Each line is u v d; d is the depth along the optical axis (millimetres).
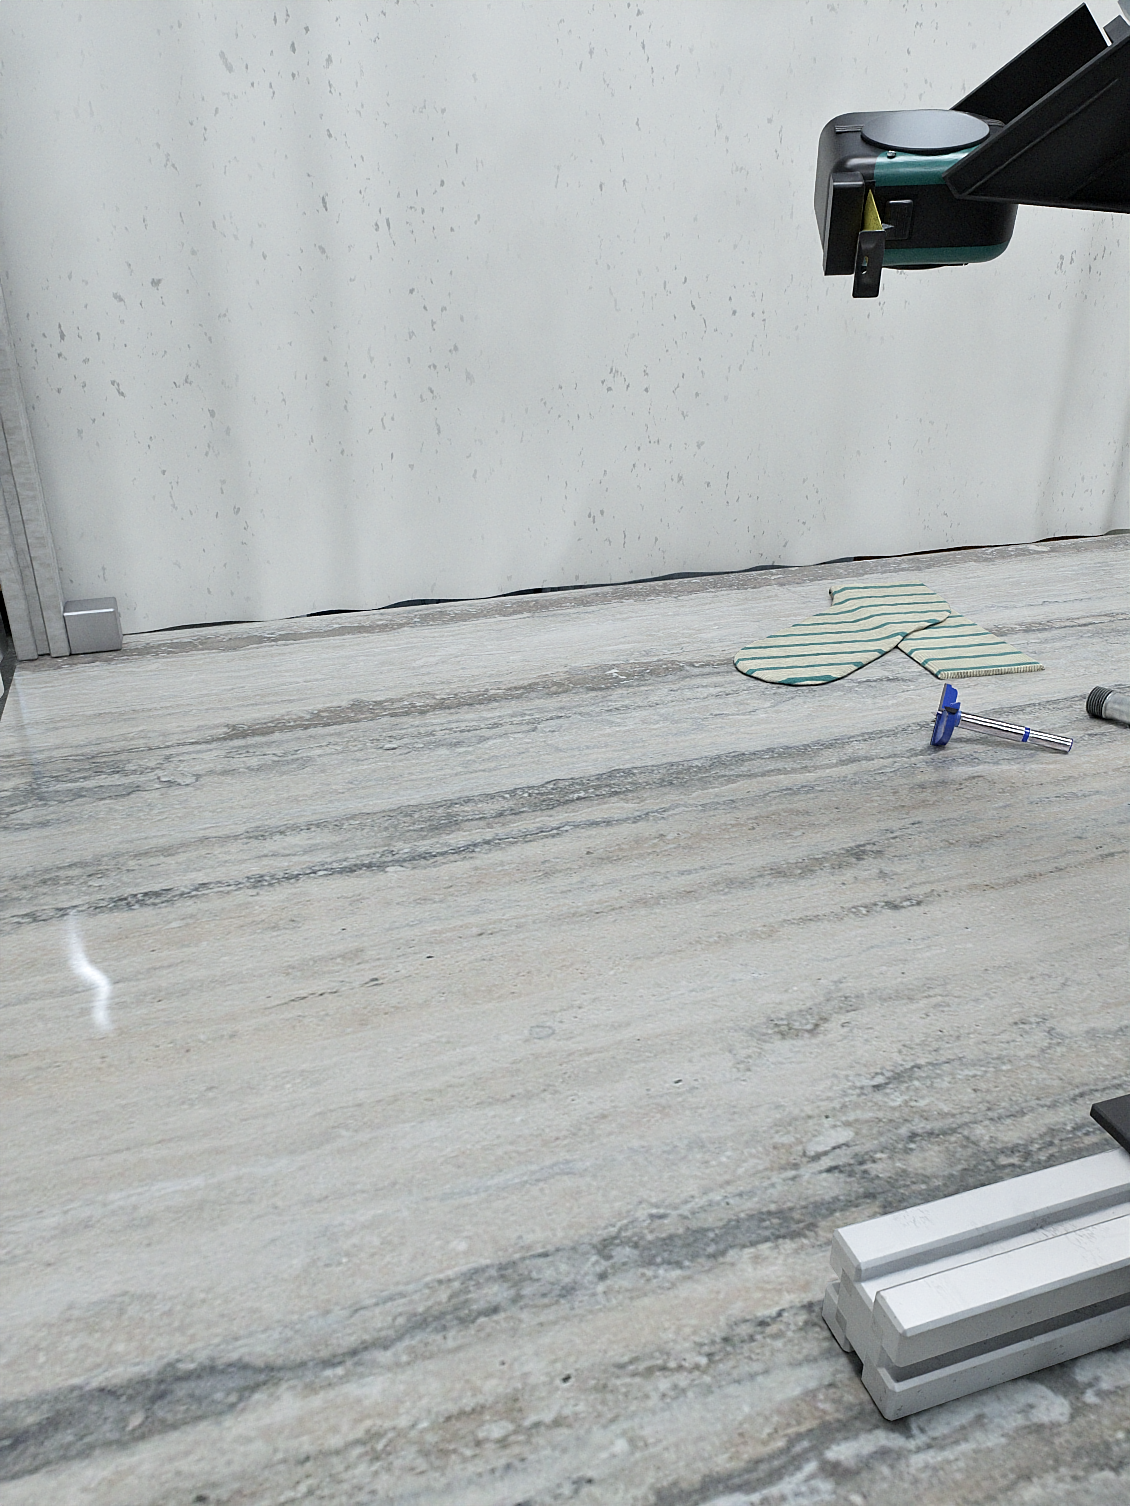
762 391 1081
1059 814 684
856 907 594
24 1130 451
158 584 978
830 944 564
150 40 821
